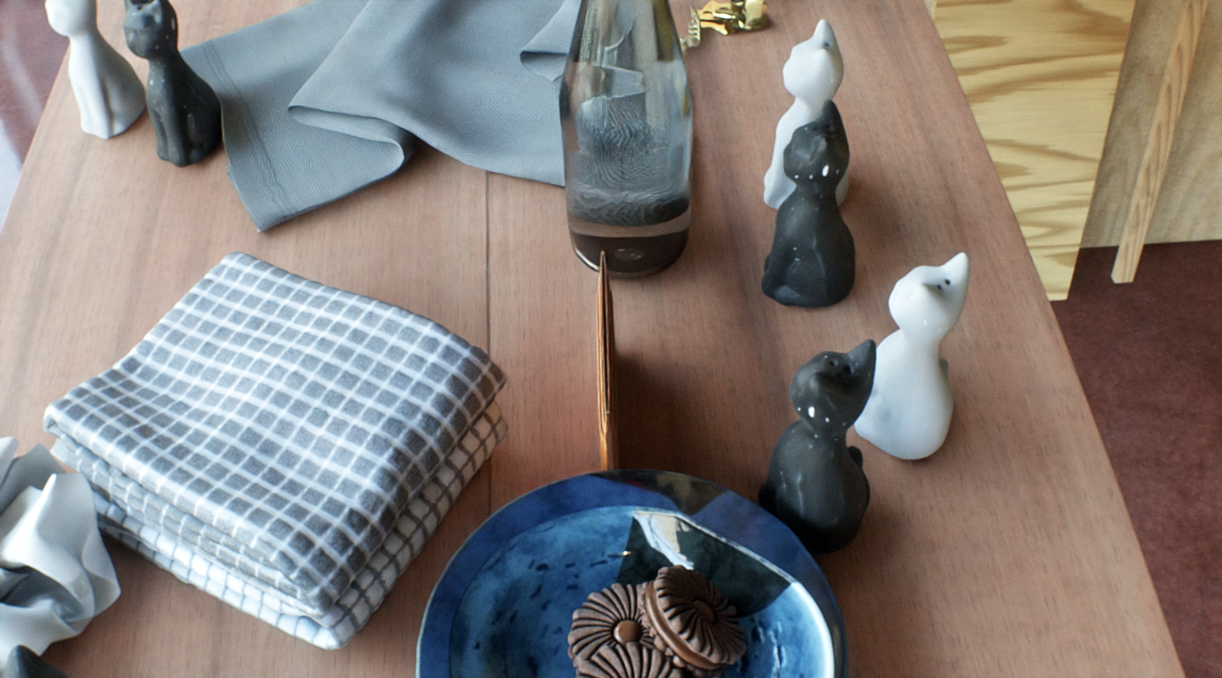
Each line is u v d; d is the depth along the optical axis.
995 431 0.610
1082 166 1.896
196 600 0.562
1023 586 0.552
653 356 0.649
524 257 0.699
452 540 0.581
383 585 0.538
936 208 0.714
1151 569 1.731
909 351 0.559
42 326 0.678
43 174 0.764
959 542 0.569
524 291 0.682
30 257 0.715
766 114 0.773
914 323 0.536
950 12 1.711
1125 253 2.053
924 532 0.574
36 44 2.689
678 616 0.486
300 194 0.729
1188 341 2.009
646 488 0.552
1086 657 0.527
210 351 0.578
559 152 0.734
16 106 2.540
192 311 0.598
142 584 0.568
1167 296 2.076
